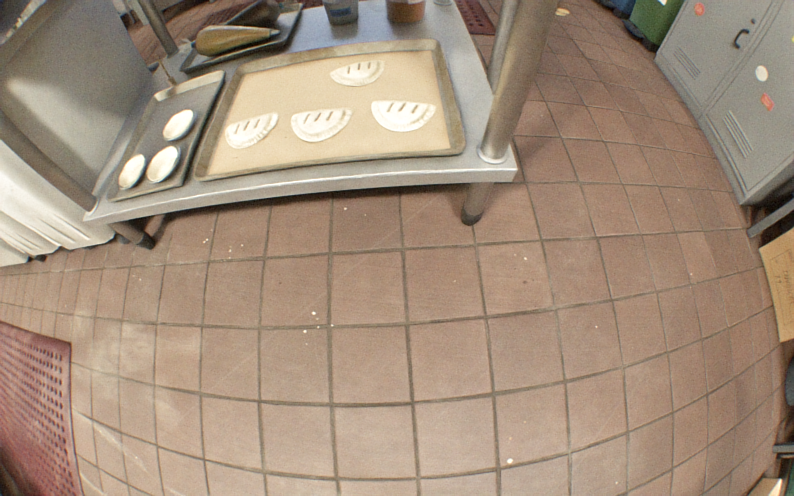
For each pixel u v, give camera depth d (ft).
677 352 1.825
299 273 2.127
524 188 2.374
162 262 2.167
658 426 1.619
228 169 1.512
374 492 1.578
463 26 2.045
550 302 2.030
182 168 1.540
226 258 2.178
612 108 2.808
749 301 1.923
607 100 2.857
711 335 1.850
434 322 2.001
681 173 2.497
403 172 1.488
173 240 2.242
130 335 1.913
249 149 1.560
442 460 1.660
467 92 1.713
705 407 1.609
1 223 1.063
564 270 2.116
